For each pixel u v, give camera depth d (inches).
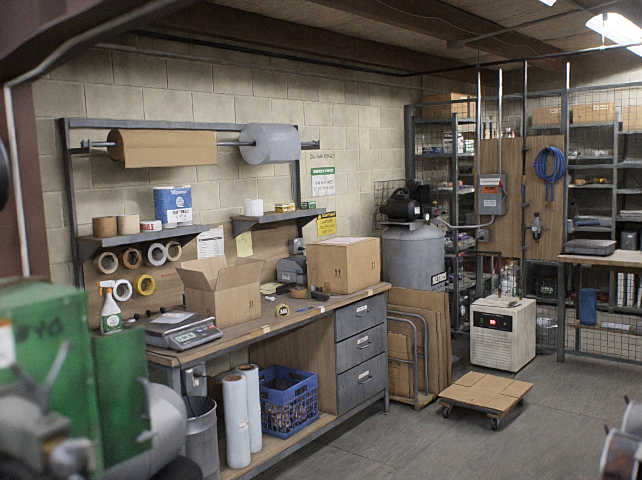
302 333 145.32
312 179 176.86
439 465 131.41
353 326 144.12
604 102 254.77
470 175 242.36
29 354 49.97
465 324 228.19
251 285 122.78
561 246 186.82
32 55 72.71
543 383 175.46
